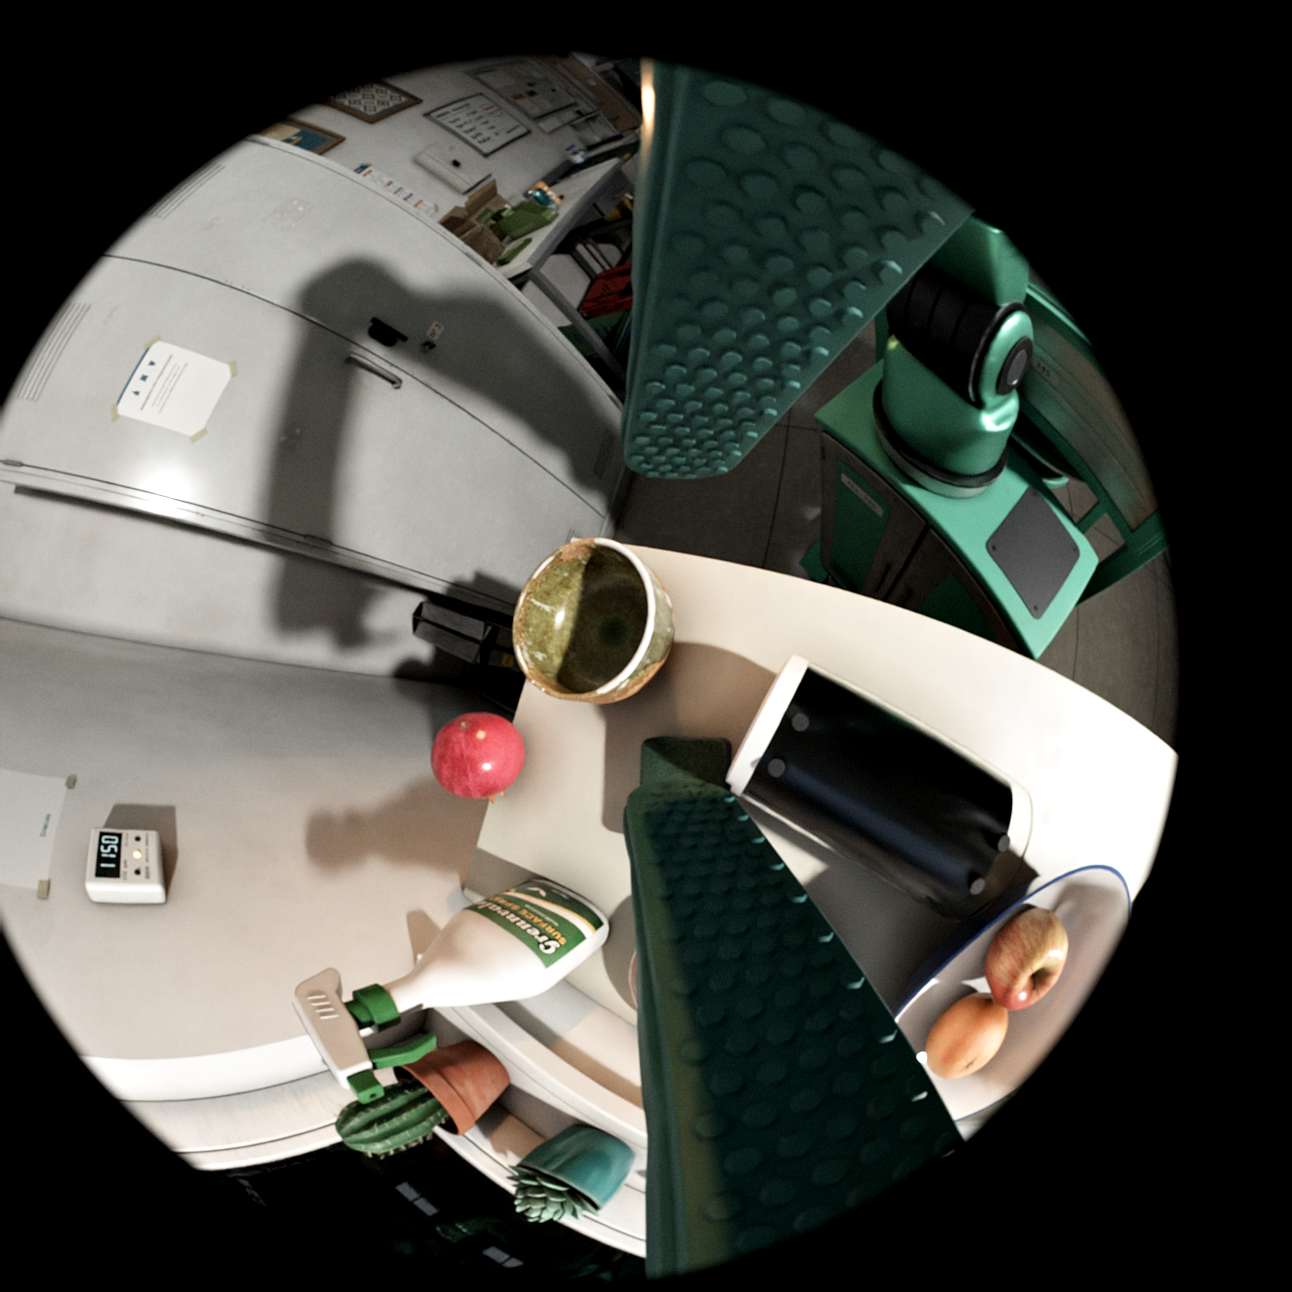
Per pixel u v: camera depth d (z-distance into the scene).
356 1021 0.137
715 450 0.060
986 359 0.079
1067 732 0.097
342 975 0.231
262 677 0.843
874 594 0.561
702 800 0.073
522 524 1.037
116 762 0.267
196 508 0.411
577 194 0.565
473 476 0.859
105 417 0.184
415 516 0.781
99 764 0.236
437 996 0.183
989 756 0.147
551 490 1.077
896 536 0.361
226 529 0.472
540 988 0.219
